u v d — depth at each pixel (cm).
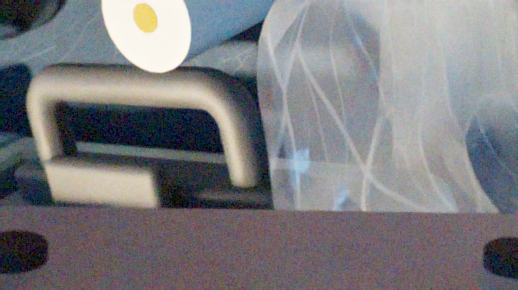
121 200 47.0
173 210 12.3
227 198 46.1
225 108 45.4
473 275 10.9
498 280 10.8
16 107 62.0
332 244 11.5
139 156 51.6
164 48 46.6
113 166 47.0
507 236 11.9
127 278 10.6
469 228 12.1
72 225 11.8
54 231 11.6
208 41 47.0
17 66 61.0
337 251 11.4
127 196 46.8
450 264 11.2
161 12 46.1
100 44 57.1
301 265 11.0
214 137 54.9
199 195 46.9
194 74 46.2
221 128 45.8
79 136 60.1
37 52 59.8
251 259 11.1
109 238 11.5
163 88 46.8
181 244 11.4
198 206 47.1
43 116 51.5
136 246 11.3
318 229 11.9
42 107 51.4
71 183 48.4
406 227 12.0
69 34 58.1
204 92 45.7
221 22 47.1
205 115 54.8
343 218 12.2
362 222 12.1
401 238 11.7
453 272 11.0
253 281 10.6
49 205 52.5
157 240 11.5
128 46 47.6
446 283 10.7
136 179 46.2
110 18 47.7
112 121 58.4
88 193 48.0
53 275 10.6
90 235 11.5
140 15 46.7
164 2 45.8
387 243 11.6
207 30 46.5
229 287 10.5
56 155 52.0
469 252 11.5
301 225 12.0
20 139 58.6
